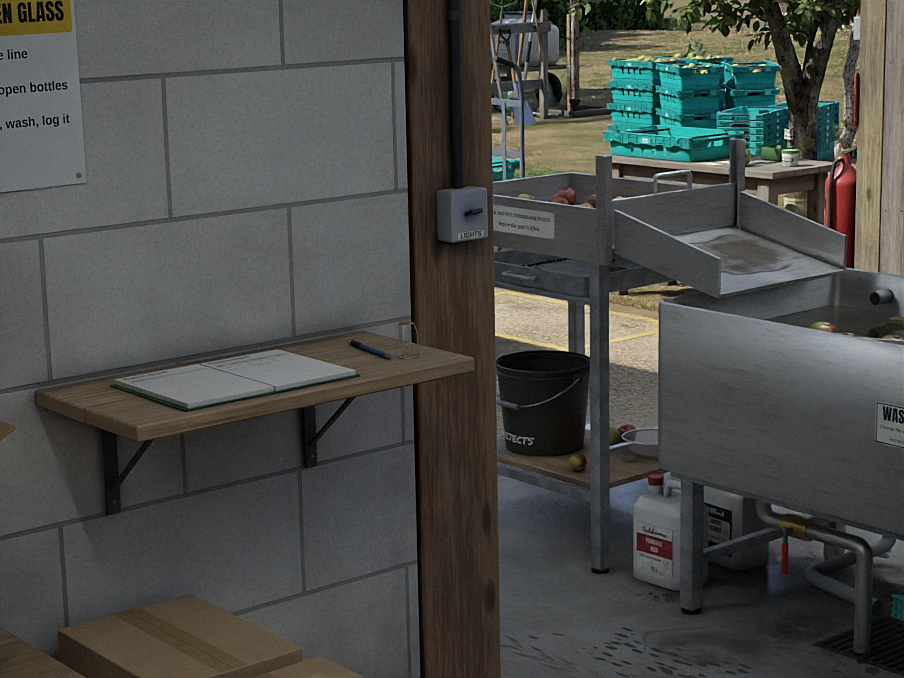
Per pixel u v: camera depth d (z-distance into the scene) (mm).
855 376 4291
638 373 7678
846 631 4770
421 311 3227
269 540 3092
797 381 4430
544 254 5702
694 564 4875
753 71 15084
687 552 4875
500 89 18264
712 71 14993
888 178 7082
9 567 2785
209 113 2893
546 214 5184
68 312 2785
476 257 3290
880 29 7004
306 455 3103
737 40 33617
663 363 4772
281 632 3138
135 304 2858
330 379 2772
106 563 2894
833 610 4915
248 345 3006
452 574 3367
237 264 2969
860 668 4520
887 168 7078
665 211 5149
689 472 4758
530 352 5746
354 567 3220
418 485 3292
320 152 3042
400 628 3310
